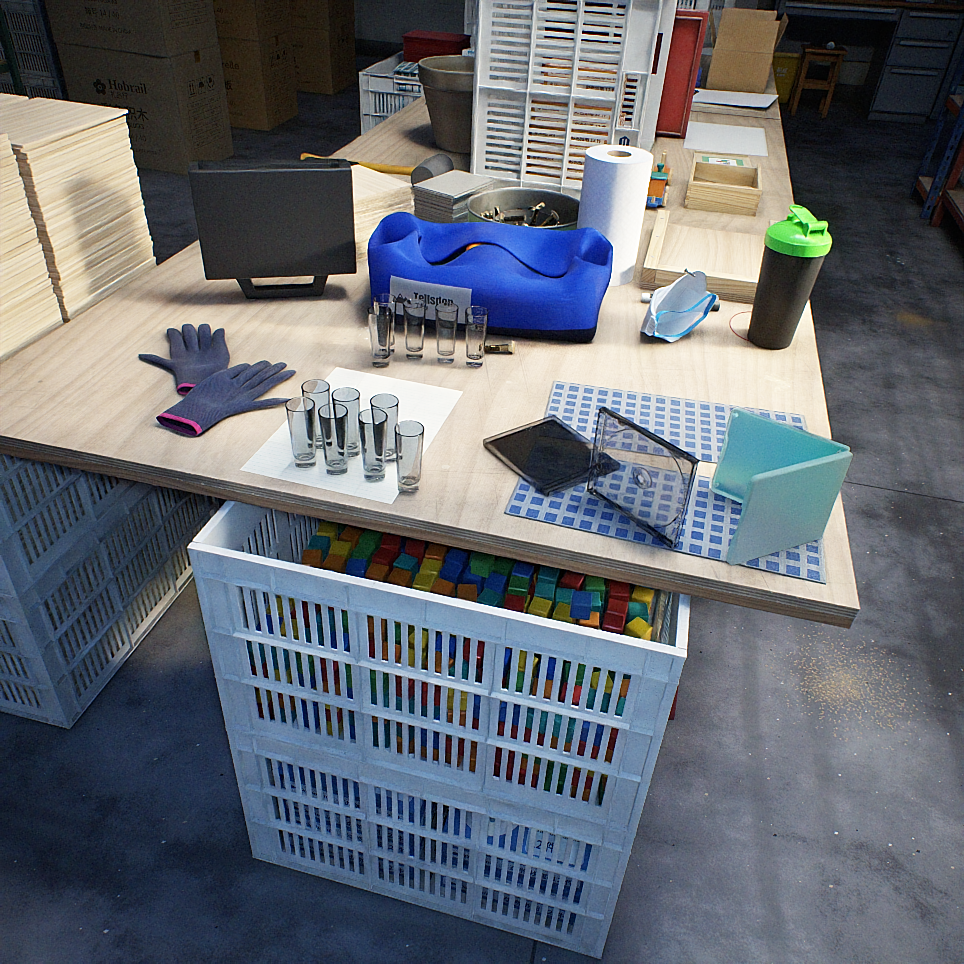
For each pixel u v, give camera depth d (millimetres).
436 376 1282
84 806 1484
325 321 1420
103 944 1301
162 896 1362
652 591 1255
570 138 1968
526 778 1102
